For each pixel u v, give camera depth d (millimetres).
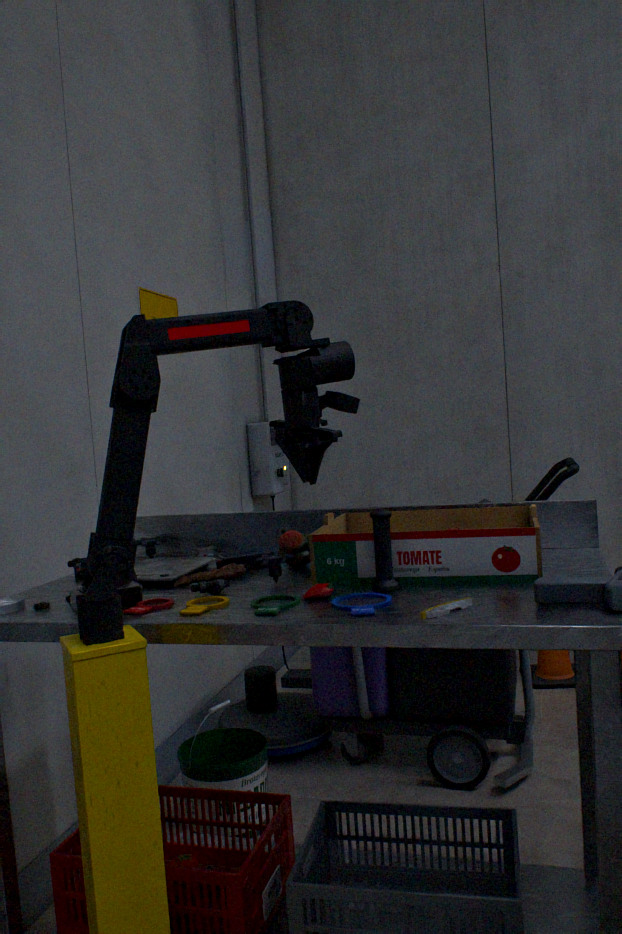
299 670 2868
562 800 2303
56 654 2043
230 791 1672
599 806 1042
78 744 1037
